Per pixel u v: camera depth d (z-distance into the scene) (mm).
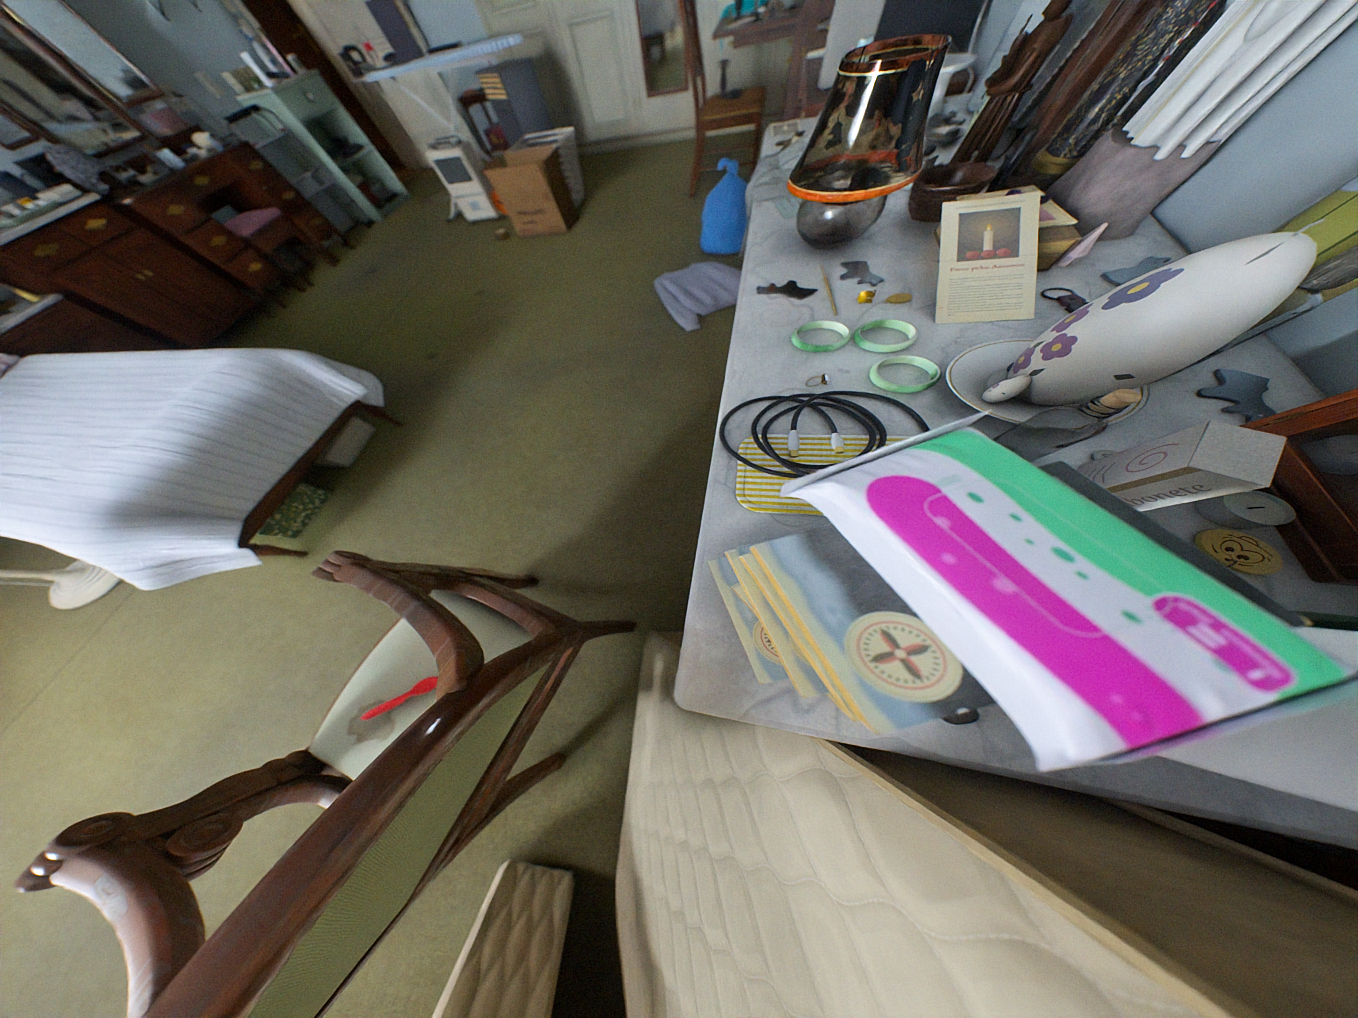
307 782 589
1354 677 99
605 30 2425
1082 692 101
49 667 1255
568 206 2367
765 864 277
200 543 969
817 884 224
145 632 1267
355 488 1474
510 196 2226
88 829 427
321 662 1104
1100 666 102
